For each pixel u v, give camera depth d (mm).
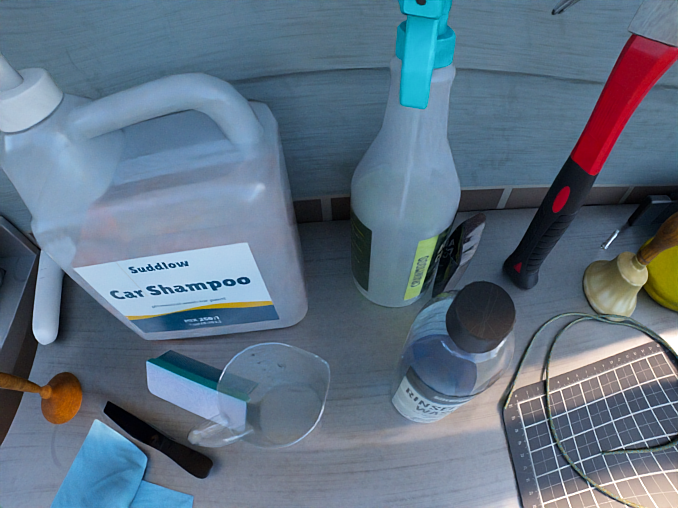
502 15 238
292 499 274
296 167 371
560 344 339
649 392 296
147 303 282
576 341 339
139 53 243
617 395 299
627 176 398
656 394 295
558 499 253
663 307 350
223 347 355
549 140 354
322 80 297
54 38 220
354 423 312
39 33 216
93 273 236
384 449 298
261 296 295
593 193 425
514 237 415
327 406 322
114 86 262
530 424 296
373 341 355
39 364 338
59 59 232
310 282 393
